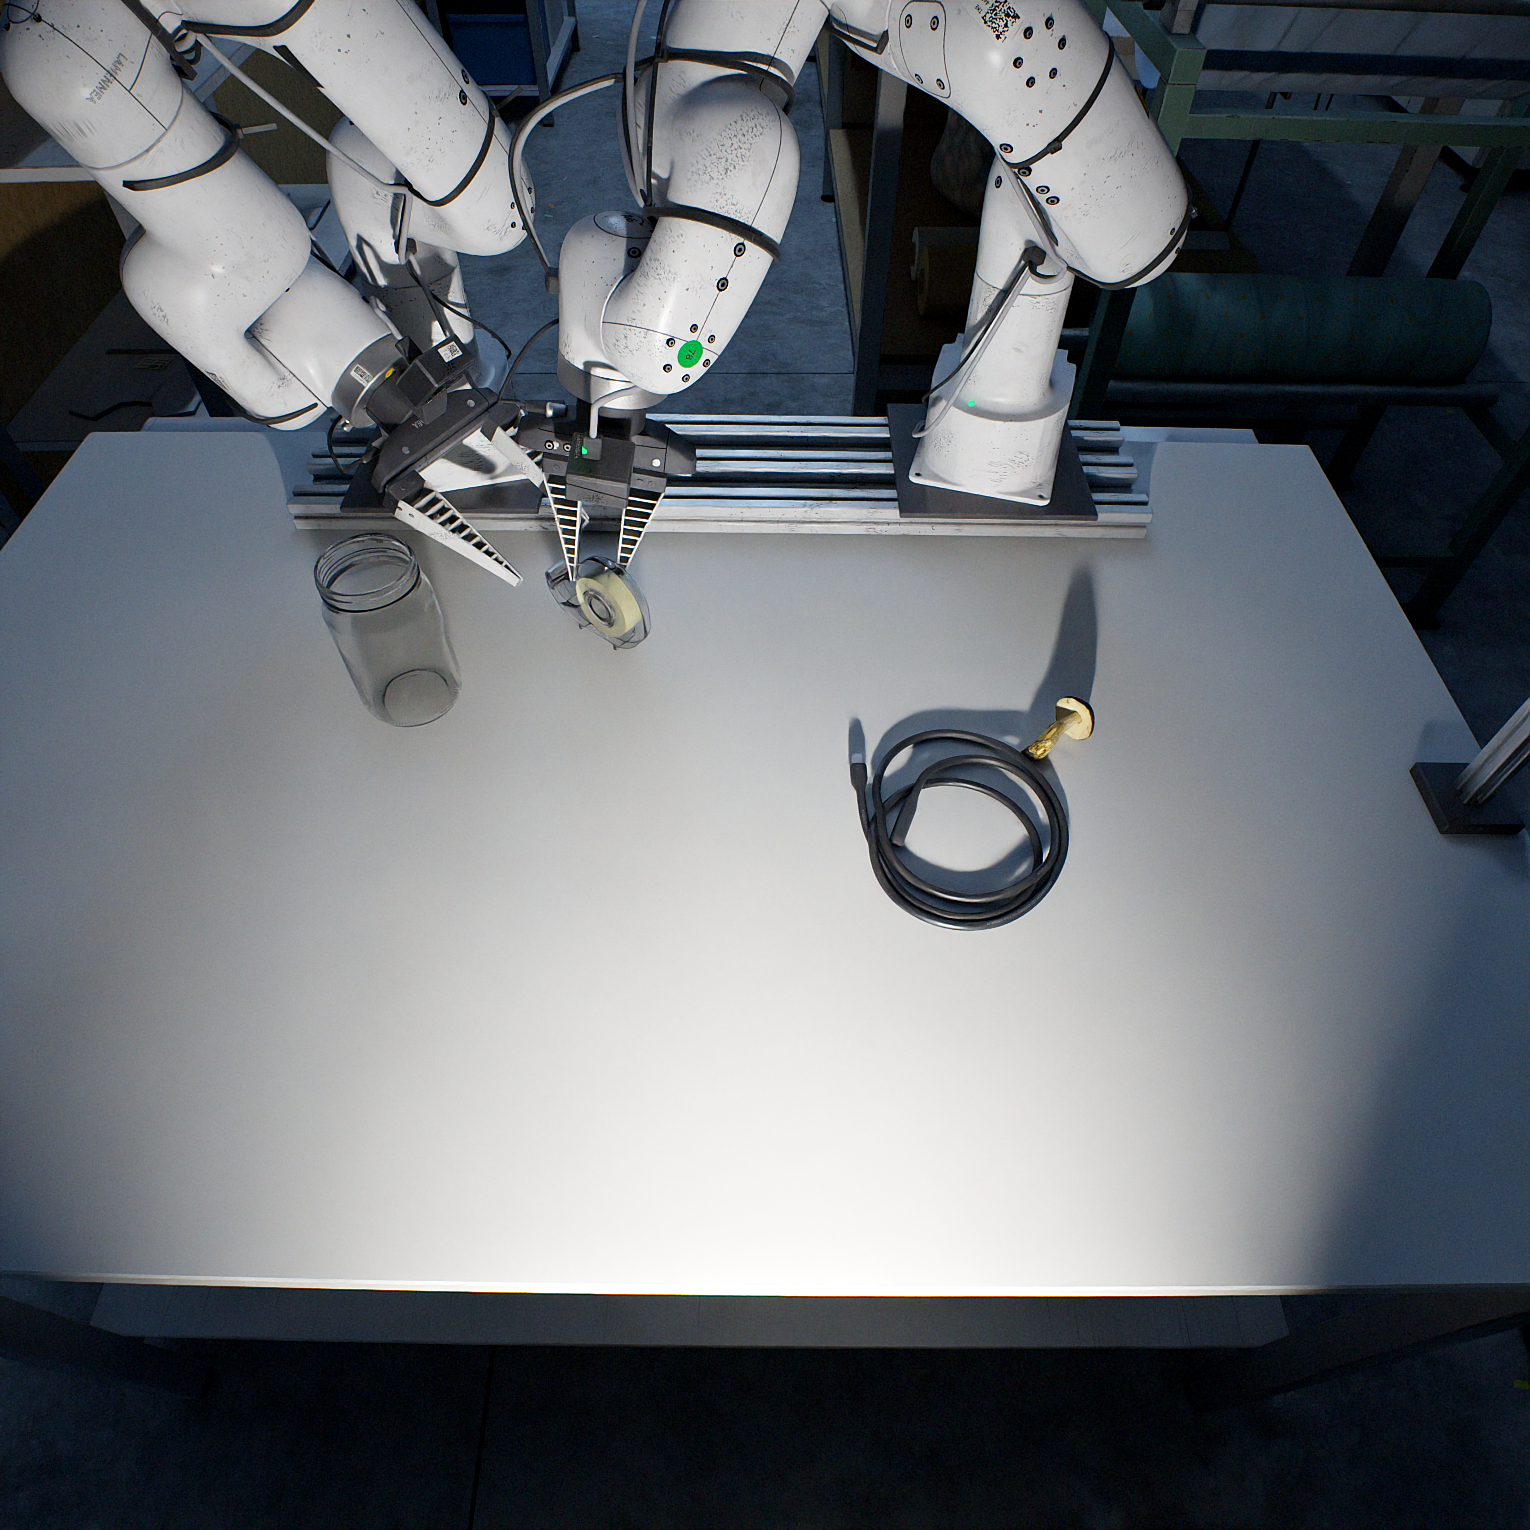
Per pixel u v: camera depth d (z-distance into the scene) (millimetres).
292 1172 557
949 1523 1092
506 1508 1096
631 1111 582
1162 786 735
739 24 526
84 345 1589
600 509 891
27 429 1440
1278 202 3295
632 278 573
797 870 687
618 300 581
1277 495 960
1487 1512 1097
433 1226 541
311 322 711
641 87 559
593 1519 1091
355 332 718
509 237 706
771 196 551
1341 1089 593
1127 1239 540
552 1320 1012
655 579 872
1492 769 684
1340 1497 1107
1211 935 658
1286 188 3370
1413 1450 1135
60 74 508
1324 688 800
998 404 843
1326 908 672
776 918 663
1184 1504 1104
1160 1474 1121
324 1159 562
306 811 713
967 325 828
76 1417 1141
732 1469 1122
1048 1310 1022
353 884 676
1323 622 848
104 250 1708
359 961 640
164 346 1573
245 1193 550
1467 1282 527
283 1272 525
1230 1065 602
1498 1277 528
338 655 811
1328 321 1685
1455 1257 534
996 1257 534
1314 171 3470
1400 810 724
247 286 643
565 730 763
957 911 668
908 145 2986
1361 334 1693
